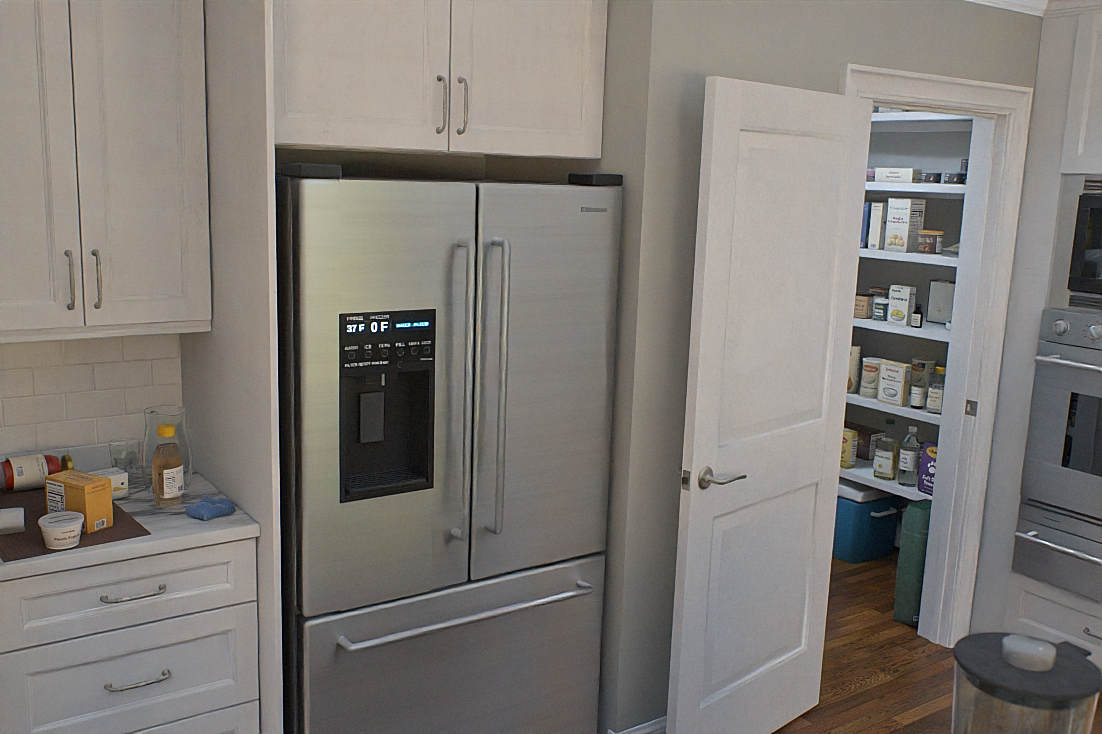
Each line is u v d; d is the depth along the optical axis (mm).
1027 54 3693
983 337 3839
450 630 2712
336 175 2321
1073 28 3620
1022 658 1114
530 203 2623
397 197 2411
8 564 2213
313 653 2493
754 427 3021
